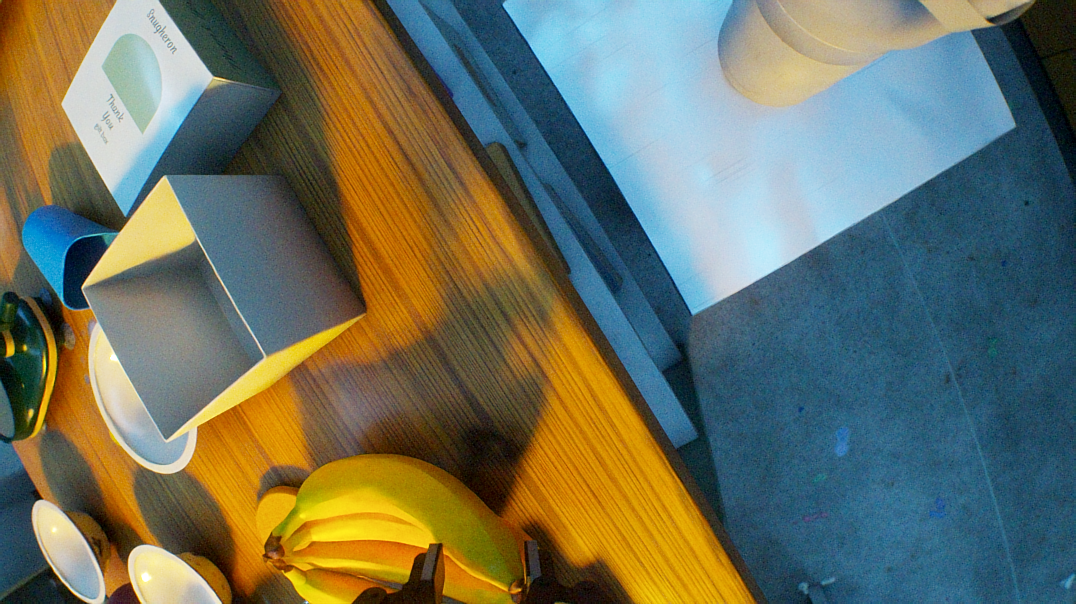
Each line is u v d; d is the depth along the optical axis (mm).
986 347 1075
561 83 403
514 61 1160
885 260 1092
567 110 1163
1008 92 943
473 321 323
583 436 325
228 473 395
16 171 388
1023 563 1152
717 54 376
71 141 363
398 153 310
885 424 1166
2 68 370
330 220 328
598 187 1187
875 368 1145
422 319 329
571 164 1187
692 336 1217
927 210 1047
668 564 334
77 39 342
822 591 1276
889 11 164
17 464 1445
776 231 396
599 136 407
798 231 392
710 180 398
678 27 377
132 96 267
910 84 349
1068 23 690
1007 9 111
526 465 337
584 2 386
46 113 365
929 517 1187
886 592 1253
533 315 315
